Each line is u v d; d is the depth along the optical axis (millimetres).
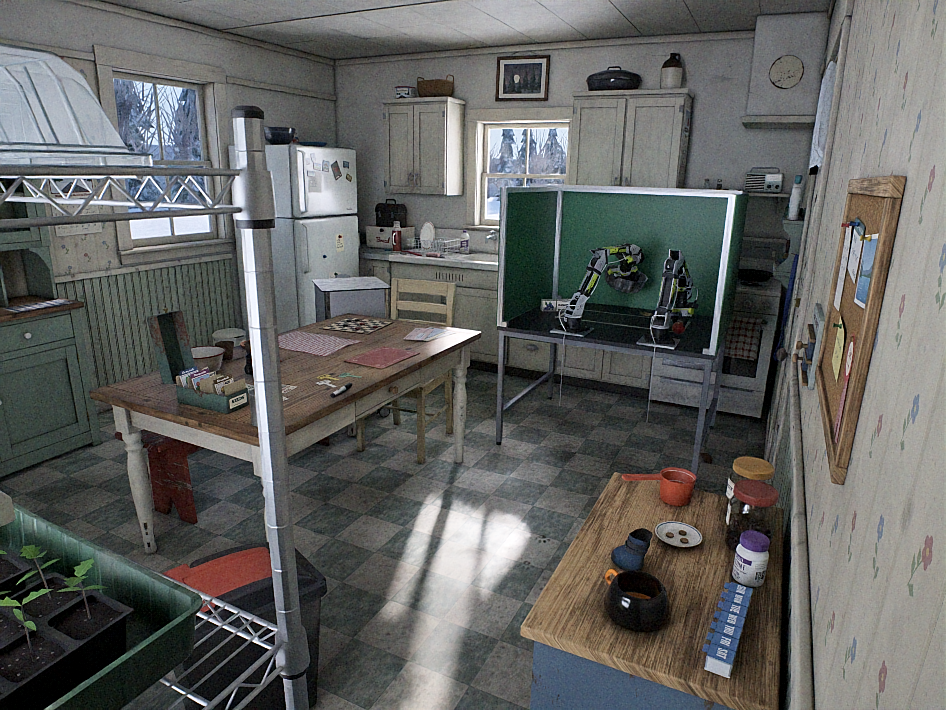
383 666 1991
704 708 960
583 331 3349
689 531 1349
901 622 453
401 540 2696
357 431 3521
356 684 1915
